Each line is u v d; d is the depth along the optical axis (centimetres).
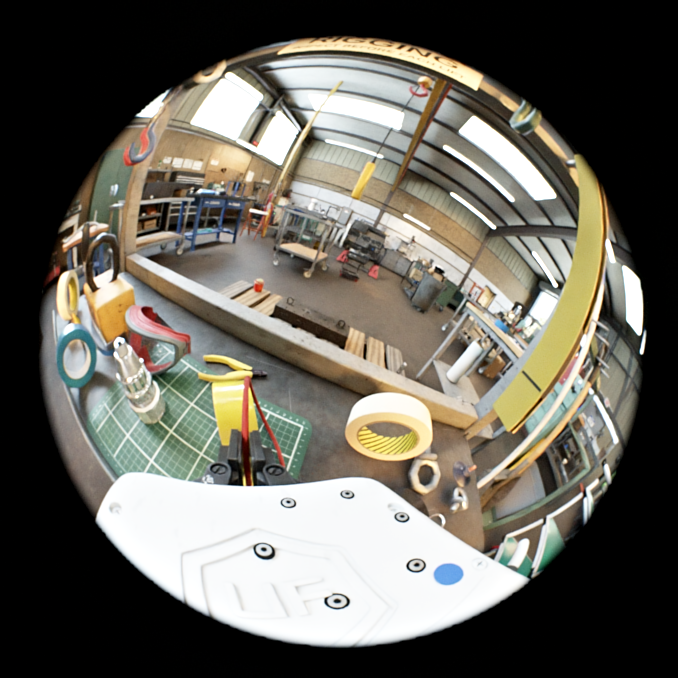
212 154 213.4
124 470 6.4
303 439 22.4
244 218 476.3
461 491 20.9
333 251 563.6
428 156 388.4
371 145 465.4
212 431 17.5
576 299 8.6
